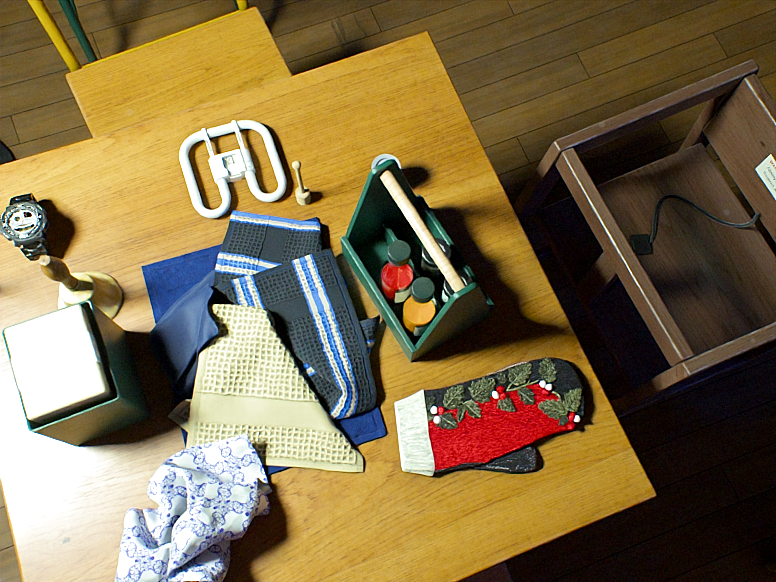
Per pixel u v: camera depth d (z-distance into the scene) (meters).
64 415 0.921
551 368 1.055
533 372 1.056
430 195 1.155
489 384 1.046
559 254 1.400
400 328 1.032
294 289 1.078
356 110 1.196
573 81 2.092
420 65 1.224
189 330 1.055
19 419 1.039
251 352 1.026
